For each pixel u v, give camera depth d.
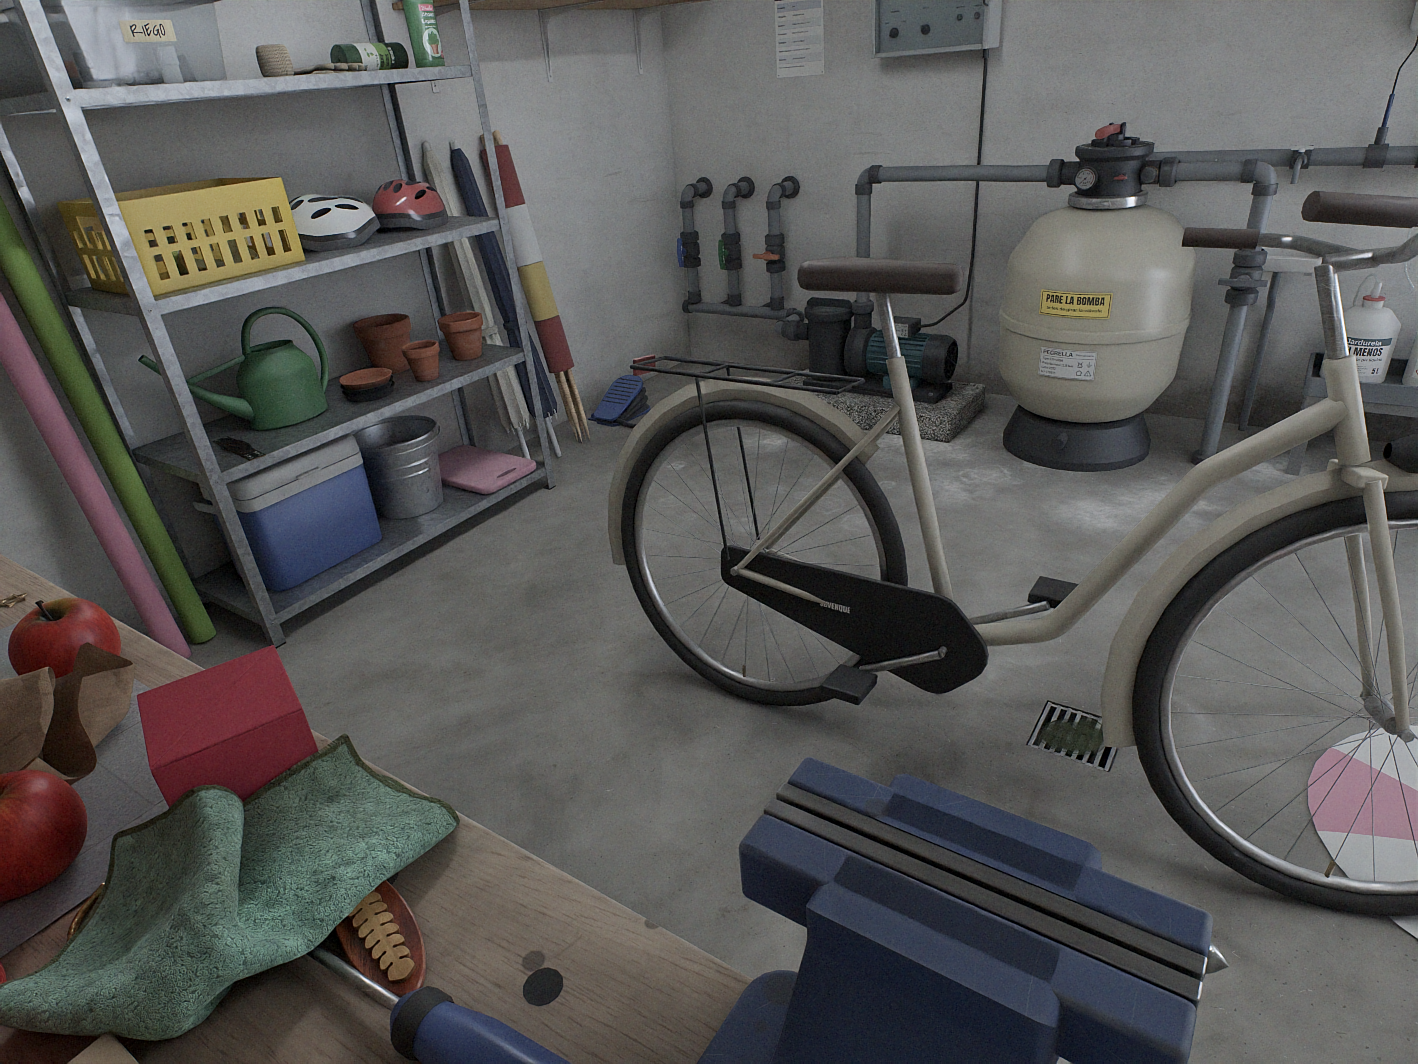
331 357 2.698
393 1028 0.361
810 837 0.301
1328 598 2.104
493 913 0.432
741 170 3.709
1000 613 1.623
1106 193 2.552
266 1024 0.390
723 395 1.730
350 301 2.712
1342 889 1.357
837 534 2.587
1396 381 2.578
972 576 2.322
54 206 2.032
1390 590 1.180
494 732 1.919
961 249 3.331
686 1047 0.365
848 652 2.071
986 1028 0.252
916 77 3.151
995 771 1.694
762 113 3.543
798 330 3.449
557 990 0.392
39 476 2.121
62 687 0.538
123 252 1.802
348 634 2.321
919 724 1.830
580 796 1.726
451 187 2.932
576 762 1.813
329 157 2.557
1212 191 2.799
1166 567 1.314
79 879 0.472
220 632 2.383
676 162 3.872
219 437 2.299
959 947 0.260
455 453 3.102
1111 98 2.842
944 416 3.081
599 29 3.339
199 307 2.345
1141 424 2.850
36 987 0.388
